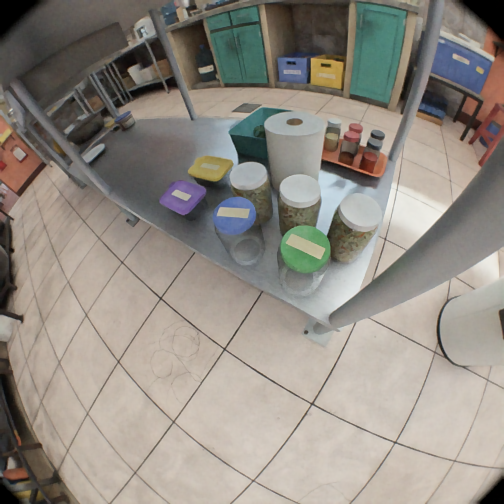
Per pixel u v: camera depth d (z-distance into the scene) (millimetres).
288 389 508
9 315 716
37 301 851
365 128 1016
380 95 1052
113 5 191
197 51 1662
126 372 598
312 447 411
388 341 509
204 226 549
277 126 396
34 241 1181
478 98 537
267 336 592
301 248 301
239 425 477
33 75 250
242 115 1297
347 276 416
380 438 377
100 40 353
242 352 582
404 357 474
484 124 634
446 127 972
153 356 615
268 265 462
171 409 522
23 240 1275
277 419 471
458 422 309
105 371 607
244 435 460
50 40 163
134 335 661
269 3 778
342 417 438
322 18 972
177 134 880
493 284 297
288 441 433
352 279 411
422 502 192
